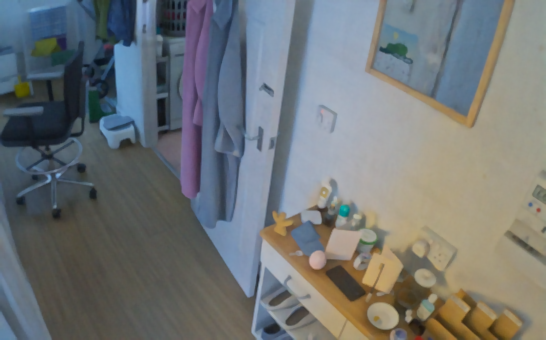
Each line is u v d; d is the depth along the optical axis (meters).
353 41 1.383
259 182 1.816
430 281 1.305
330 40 1.465
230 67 1.629
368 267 1.359
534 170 0.993
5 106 3.731
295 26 1.586
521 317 1.122
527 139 0.988
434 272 1.383
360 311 1.303
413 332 1.242
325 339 1.686
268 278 1.771
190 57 1.877
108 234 2.527
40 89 4.093
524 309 1.108
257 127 1.722
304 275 1.423
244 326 2.104
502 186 1.089
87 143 3.335
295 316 1.763
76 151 3.224
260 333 1.947
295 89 1.702
